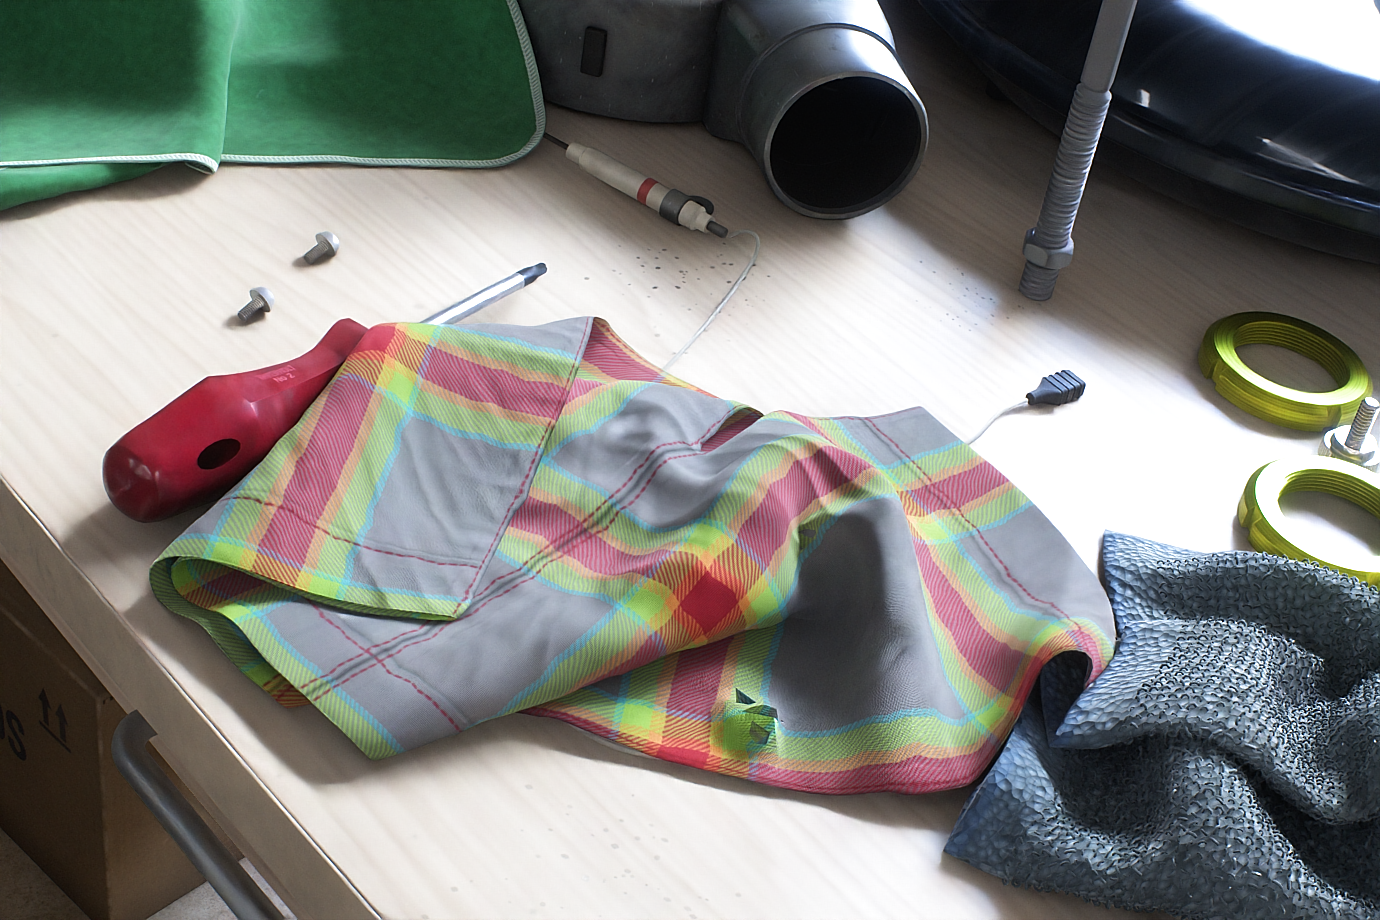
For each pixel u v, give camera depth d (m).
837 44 0.678
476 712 0.475
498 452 0.554
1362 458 0.628
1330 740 0.499
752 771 0.484
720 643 0.518
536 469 0.551
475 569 0.515
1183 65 0.696
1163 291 0.705
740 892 0.456
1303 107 0.682
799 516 0.529
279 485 0.512
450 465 0.549
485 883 0.447
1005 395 0.636
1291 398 0.644
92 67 0.691
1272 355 0.682
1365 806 0.474
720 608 0.502
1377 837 0.477
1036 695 0.519
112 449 0.507
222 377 0.533
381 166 0.689
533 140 0.703
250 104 0.703
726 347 0.633
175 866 1.325
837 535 0.527
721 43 0.714
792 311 0.655
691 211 0.679
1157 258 0.723
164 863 1.313
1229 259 0.731
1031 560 0.561
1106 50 0.628
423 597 0.504
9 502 0.529
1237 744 0.473
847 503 0.532
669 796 0.477
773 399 0.614
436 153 0.697
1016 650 0.519
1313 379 0.674
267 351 0.593
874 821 0.480
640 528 0.533
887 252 0.695
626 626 0.491
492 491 0.545
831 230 0.701
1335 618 0.548
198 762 0.484
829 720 0.497
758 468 0.524
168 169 0.666
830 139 0.739
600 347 0.610
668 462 0.547
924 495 0.583
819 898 0.459
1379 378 0.681
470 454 0.553
